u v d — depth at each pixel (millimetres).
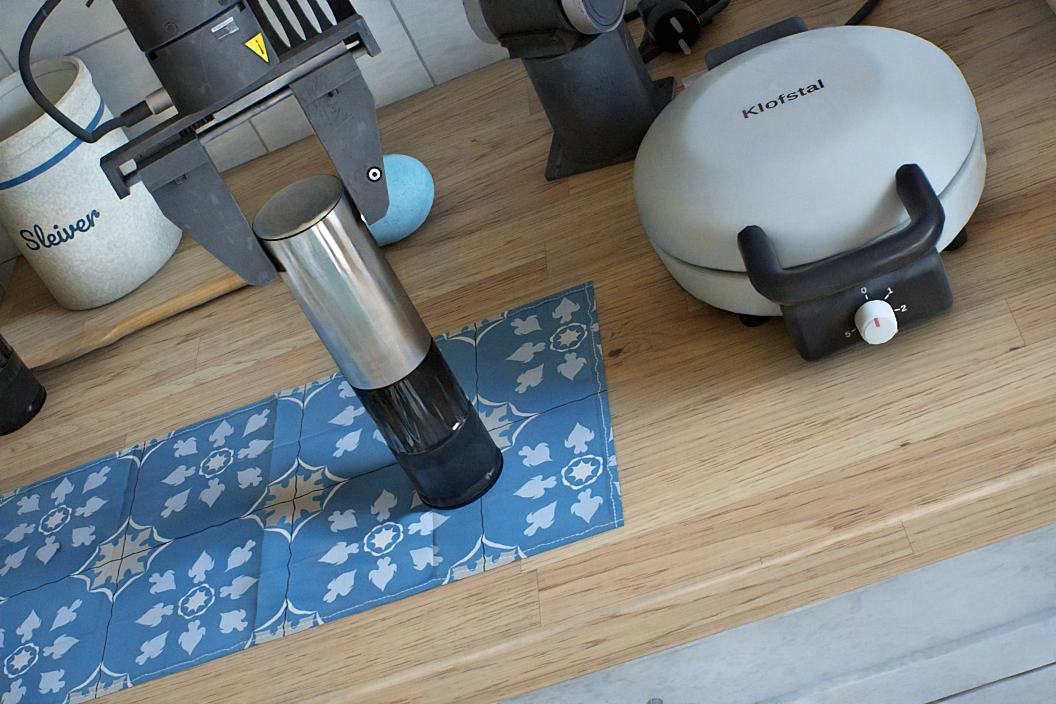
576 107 1139
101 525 1091
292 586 970
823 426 894
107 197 1267
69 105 1228
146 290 1300
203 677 943
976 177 935
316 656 919
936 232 855
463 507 961
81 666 992
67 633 1021
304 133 1377
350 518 994
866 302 893
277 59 838
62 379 1253
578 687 957
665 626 864
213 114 834
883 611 929
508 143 1243
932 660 946
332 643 922
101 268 1287
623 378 990
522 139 1239
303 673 913
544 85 1137
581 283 1077
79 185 1250
